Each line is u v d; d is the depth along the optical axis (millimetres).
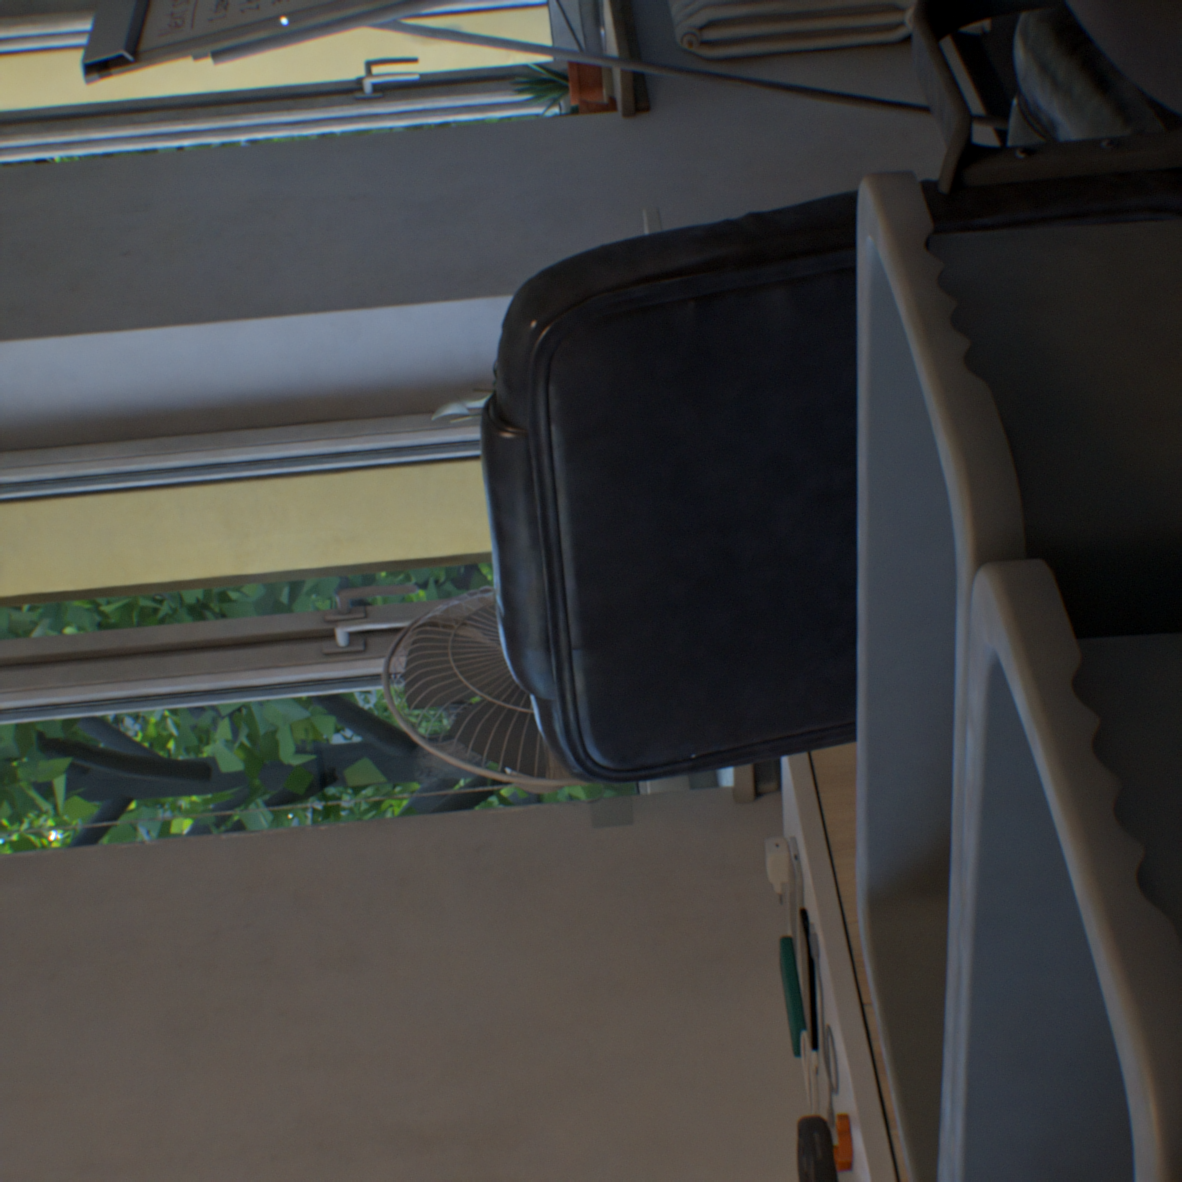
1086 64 2142
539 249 4744
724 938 3122
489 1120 2895
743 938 3120
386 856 3300
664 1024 3005
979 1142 1052
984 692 879
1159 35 749
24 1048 3049
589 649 2000
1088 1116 1045
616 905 3188
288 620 4148
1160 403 942
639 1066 2950
